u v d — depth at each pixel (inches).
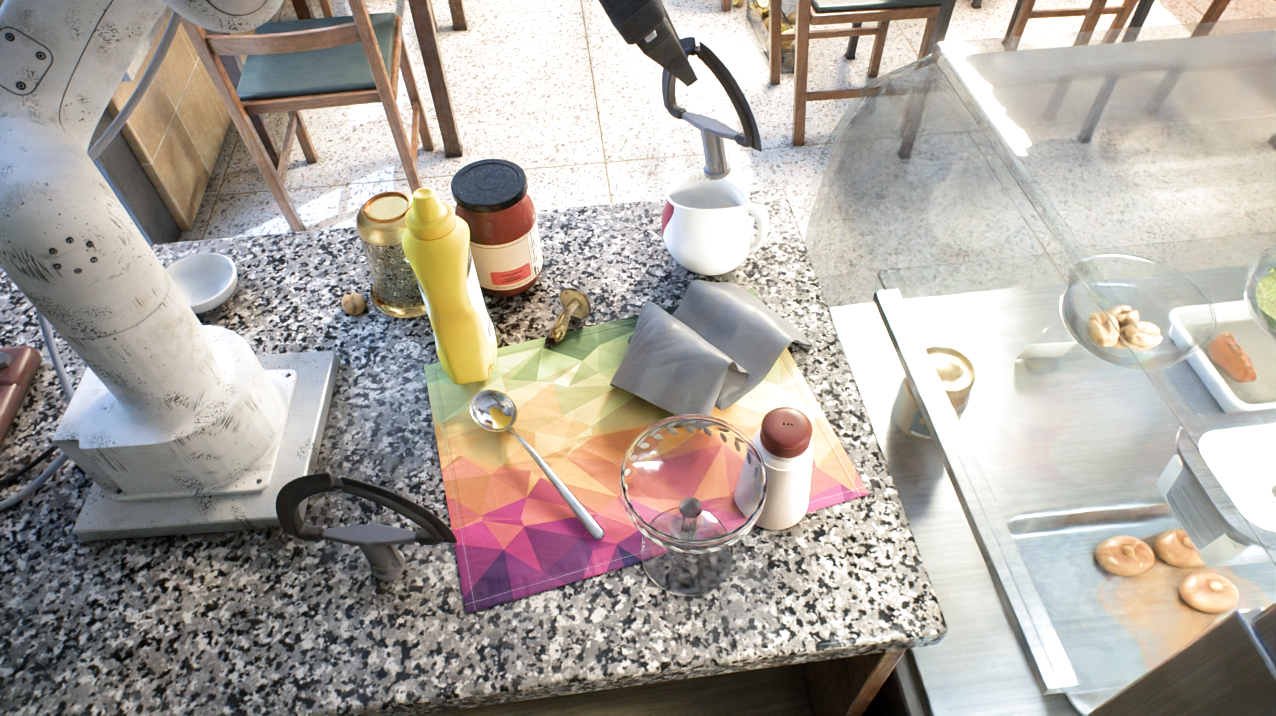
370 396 29.64
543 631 23.90
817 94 96.17
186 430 24.29
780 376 30.00
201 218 93.51
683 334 28.62
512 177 29.92
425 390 29.80
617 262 34.15
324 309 32.53
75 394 25.22
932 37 88.31
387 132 104.27
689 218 31.05
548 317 32.12
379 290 31.90
